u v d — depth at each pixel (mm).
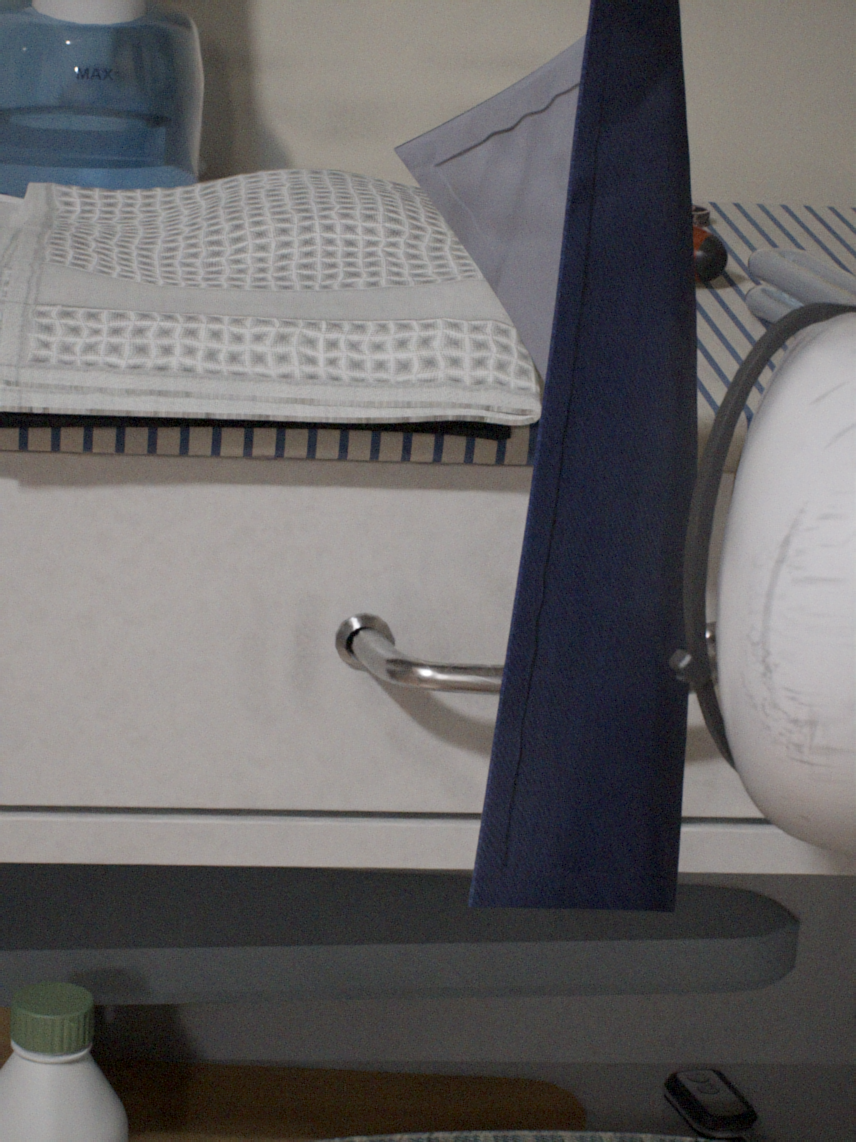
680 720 971
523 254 1015
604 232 898
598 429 907
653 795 953
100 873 1555
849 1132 1604
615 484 916
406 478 1196
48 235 1243
